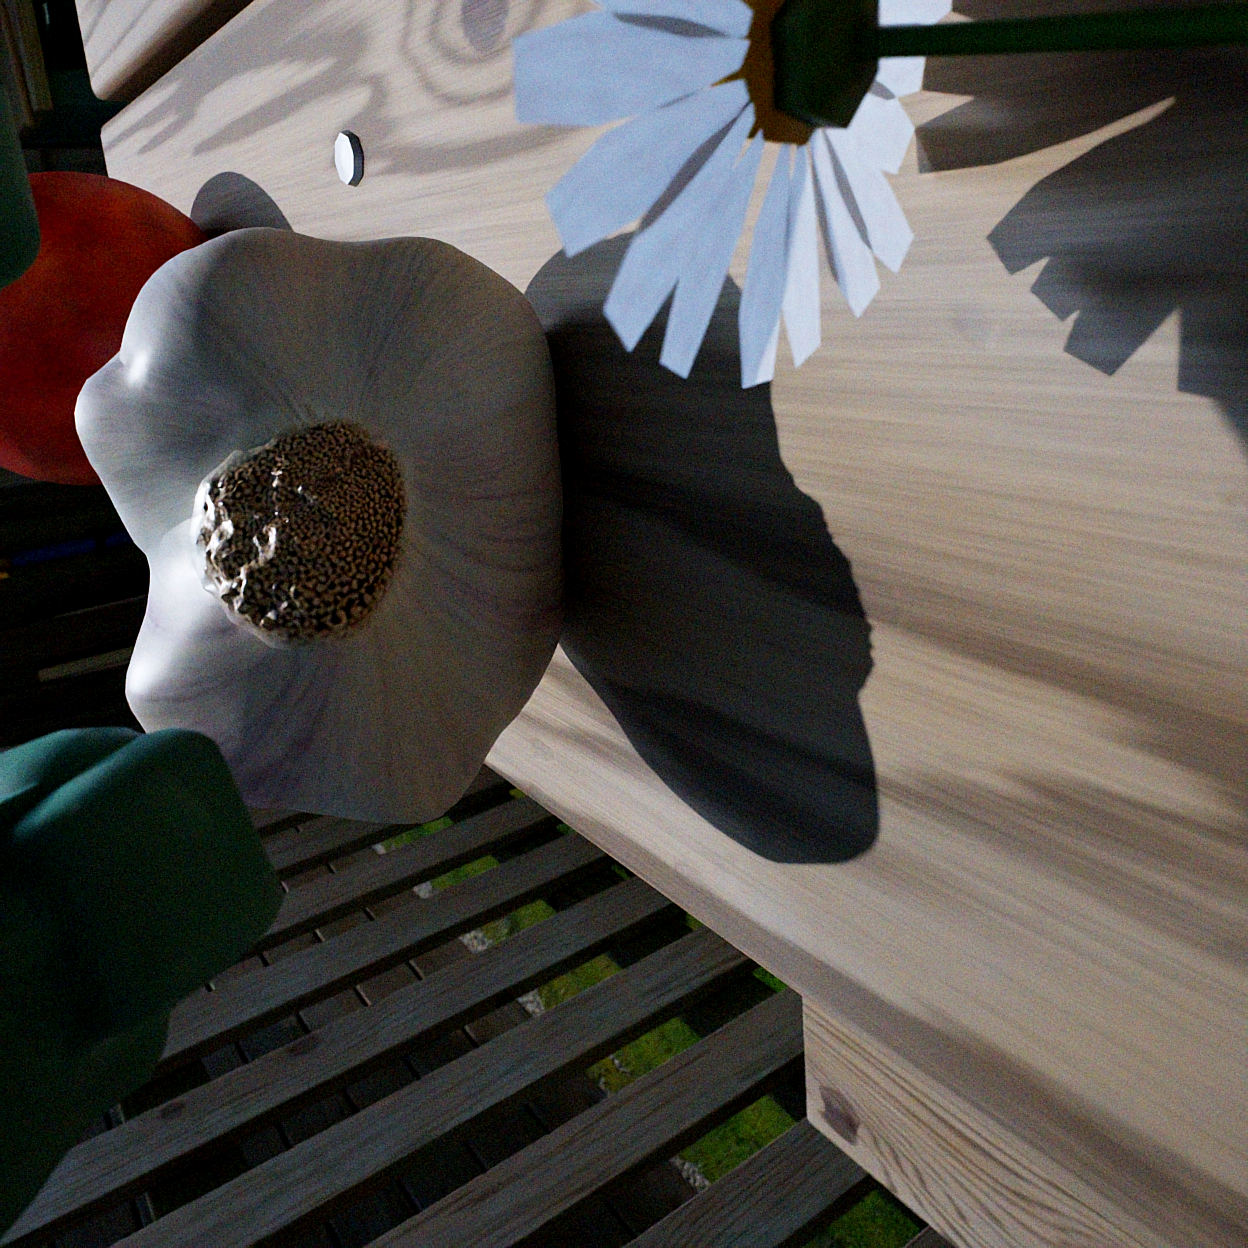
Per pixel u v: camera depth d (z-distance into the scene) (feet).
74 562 5.745
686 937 3.551
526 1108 6.163
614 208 0.187
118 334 0.703
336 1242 5.439
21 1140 0.187
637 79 0.181
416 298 0.371
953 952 0.318
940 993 0.327
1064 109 0.235
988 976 0.309
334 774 0.368
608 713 0.461
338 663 0.359
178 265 0.373
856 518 0.314
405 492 0.367
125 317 0.705
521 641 0.402
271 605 0.353
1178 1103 0.265
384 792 0.374
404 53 0.489
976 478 0.275
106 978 0.194
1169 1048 0.263
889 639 0.313
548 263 0.424
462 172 0.467
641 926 3.672
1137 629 0.247
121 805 0.202
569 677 0.483
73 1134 0.201
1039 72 0.238
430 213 0.501
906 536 0.299
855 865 0.347
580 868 4.017
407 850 4.234
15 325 0.682
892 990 0.345
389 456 0.365
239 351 0.360
